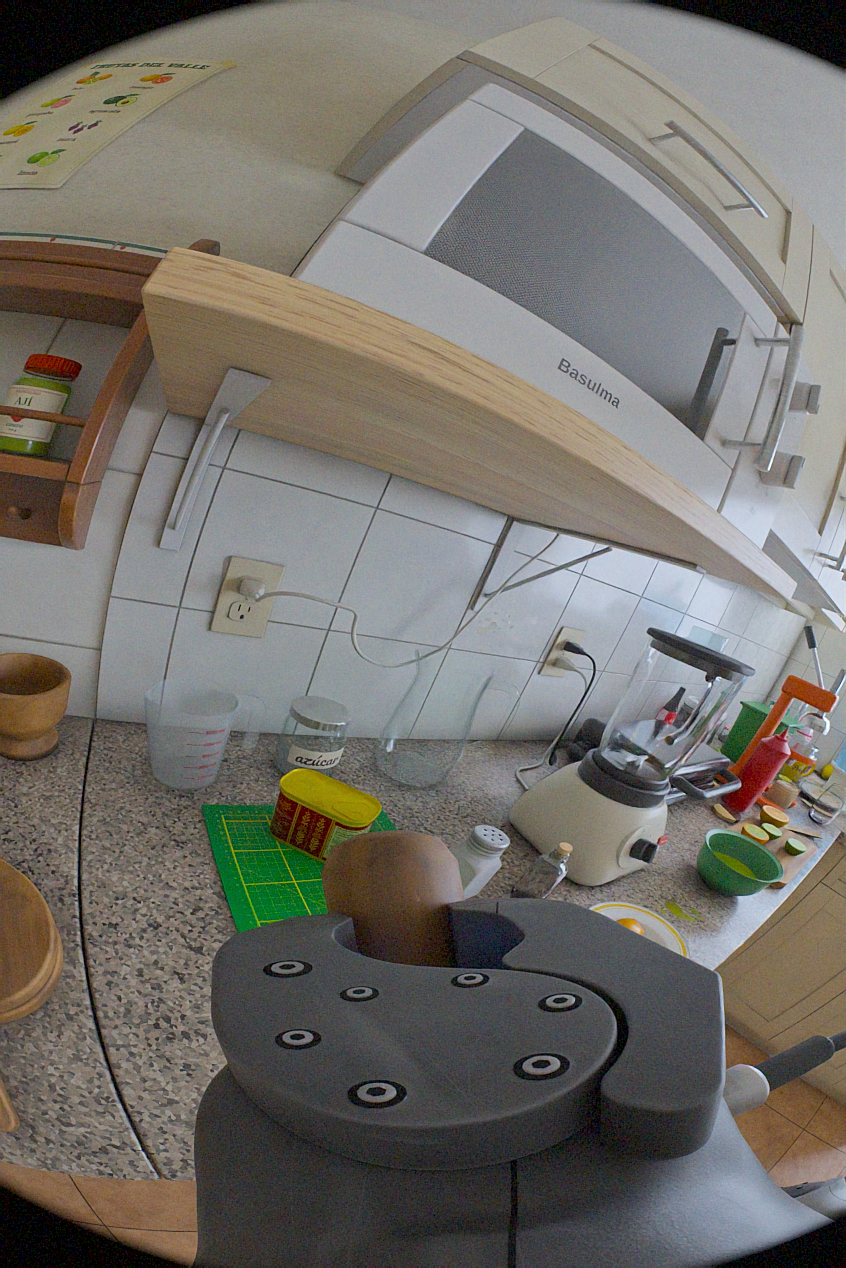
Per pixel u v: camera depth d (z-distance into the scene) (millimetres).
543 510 482
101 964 215
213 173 250
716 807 861
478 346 192
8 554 388
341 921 97
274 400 262
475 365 164
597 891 517
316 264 138
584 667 953
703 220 270
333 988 53
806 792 1113
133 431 408
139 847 358
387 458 434
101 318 297
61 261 192
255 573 550
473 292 175
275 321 123
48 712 383
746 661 1398
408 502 611
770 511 386
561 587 818
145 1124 93
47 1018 141
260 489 510
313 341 136
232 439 465
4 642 422
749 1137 398
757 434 327
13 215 148
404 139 231
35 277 186
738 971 996
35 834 302
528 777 801
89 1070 117
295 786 443
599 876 505
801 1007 770
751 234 280
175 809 434
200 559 513
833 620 1061
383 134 221
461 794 678
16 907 195
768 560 353
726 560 346
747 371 288
